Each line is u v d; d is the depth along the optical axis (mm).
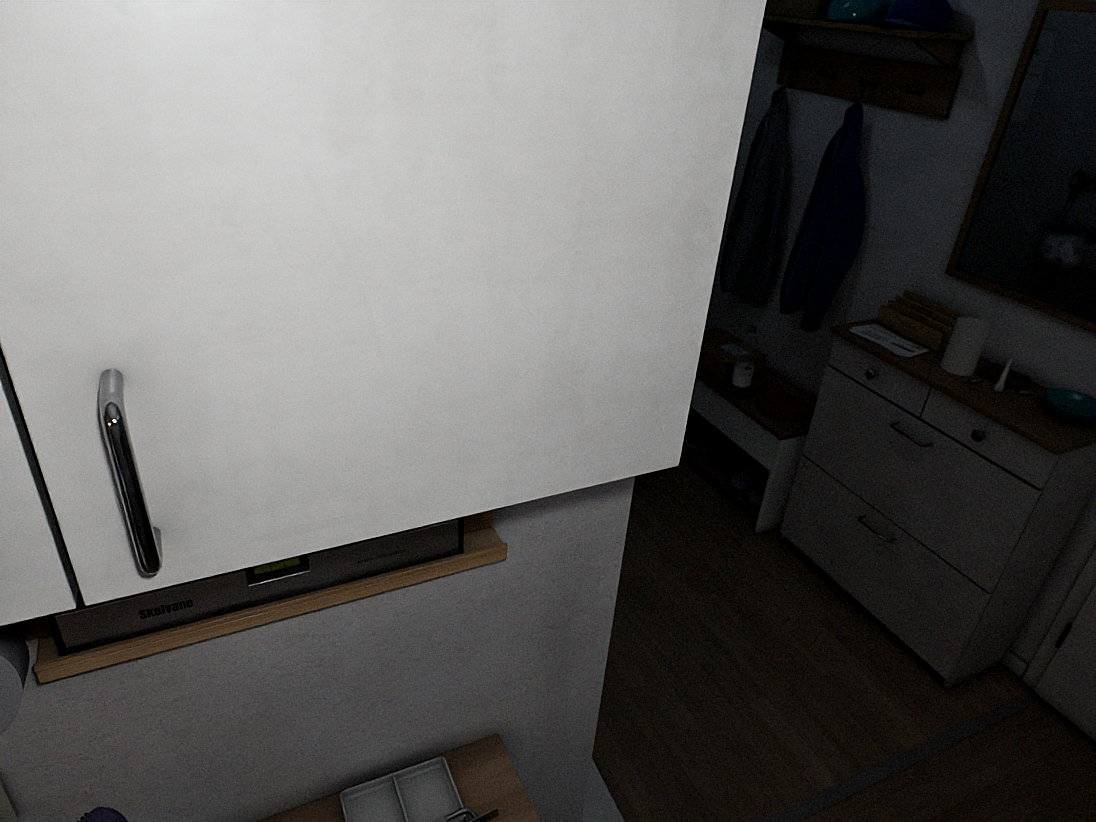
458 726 1096
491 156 392
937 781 2104
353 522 467
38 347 343
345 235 379
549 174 411
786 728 2225
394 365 426
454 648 1011
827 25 2423
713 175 458
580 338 474
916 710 2310
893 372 2348
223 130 333
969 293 2394
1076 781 2131
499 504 512
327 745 995
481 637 1024
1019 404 2105
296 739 965
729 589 2721
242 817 991
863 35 2585
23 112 300
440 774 1077
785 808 2007
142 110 317
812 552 2809
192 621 749
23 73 294
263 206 356
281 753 965
